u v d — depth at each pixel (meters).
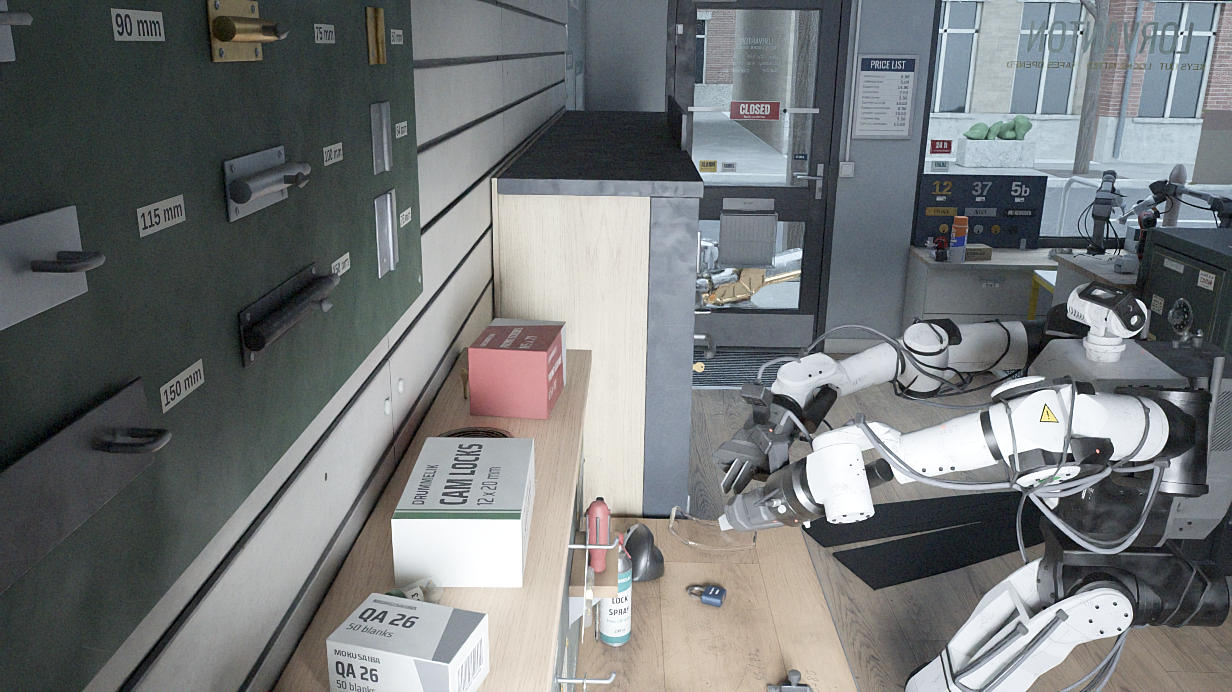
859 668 2.851
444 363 1.365
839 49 5.317
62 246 0.396
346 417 0.889
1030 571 1.779
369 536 0.921
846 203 5.561
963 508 3.847
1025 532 3.658
